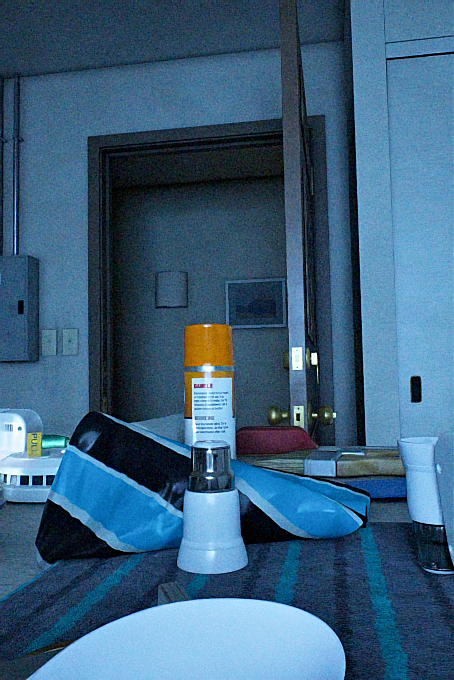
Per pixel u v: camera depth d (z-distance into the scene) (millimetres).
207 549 310
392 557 331
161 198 4311
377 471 629
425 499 297
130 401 4261
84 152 2681
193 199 4269
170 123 2619
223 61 2595
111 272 2703
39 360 2659
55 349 2643
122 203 4360
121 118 2660
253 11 2299
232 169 4030
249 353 4136
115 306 4322
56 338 2647
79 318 2639
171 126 2618
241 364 4141
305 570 312
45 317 2666
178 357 4220
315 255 2477
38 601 274
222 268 4204
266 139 2590
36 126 2729
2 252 2721
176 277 4153
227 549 312
